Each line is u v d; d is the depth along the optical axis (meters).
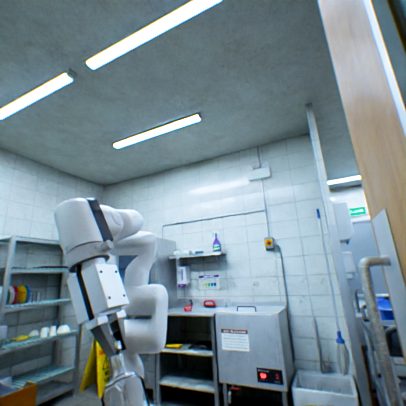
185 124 2.668
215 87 2.242
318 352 2.504
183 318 3.222
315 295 2.628
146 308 0.818
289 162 3.070
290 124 2.853
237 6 1.575
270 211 3.037
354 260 4.719
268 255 2.931
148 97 2.326
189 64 1.987
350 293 2.055
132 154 3.365
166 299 0.850
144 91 2.250
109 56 1.820
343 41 0.504
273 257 2.901
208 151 3.380
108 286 0.446
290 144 3.116
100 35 1.720
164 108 2.486
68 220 0.480
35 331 2.922
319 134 3.089
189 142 3.133
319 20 1.687
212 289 3.138
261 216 3.072
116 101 2.358
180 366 3.024
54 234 3.490
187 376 2.751
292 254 2.818
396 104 0.298
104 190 4.423
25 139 2.904
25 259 3.101
